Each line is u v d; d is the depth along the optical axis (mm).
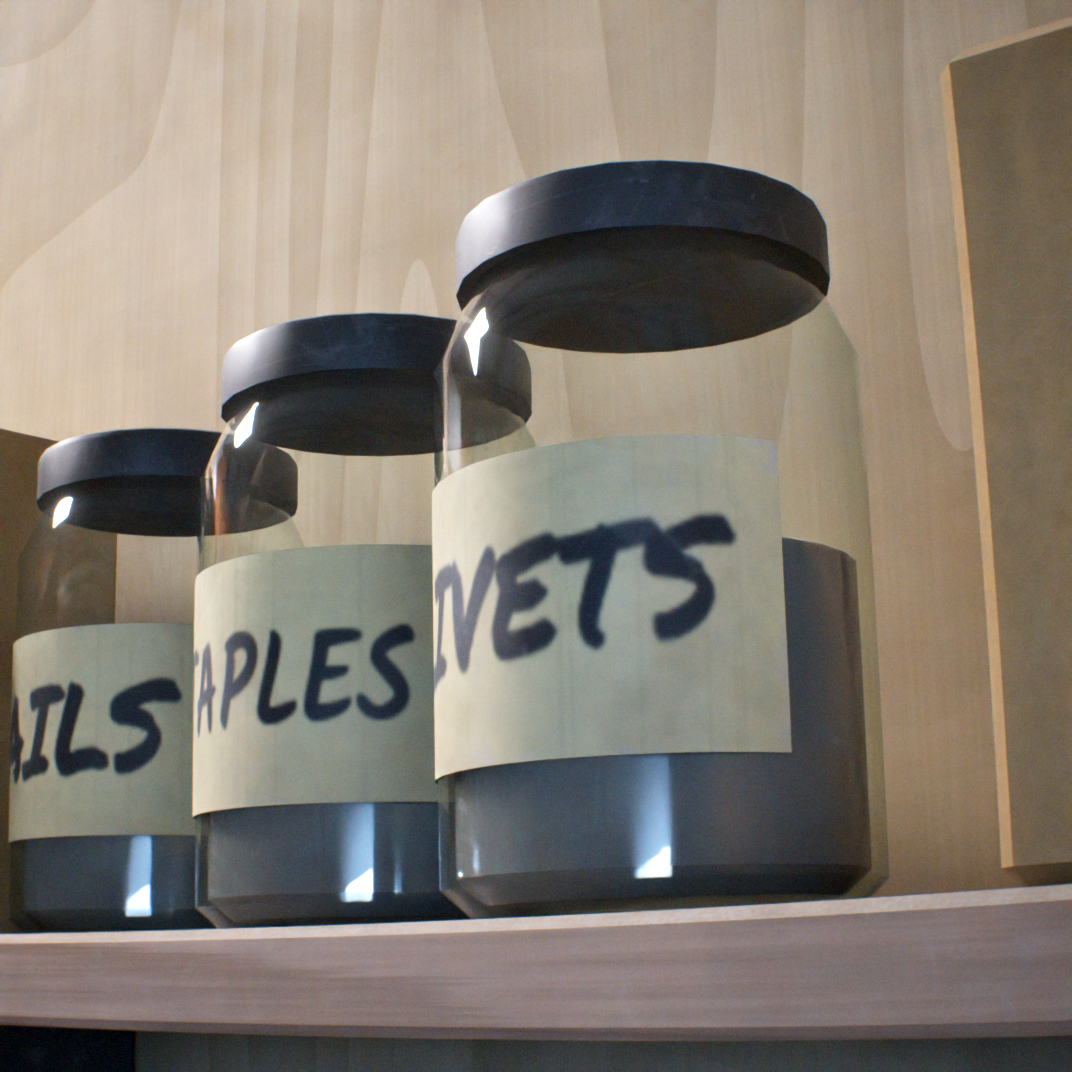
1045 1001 233
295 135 707
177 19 774
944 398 501
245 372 448
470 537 354
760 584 336
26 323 817
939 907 246
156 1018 352
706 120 571
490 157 633
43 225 820
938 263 508
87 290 787
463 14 654
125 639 505
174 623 507
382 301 659
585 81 608
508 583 344
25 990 382
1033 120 260
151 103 777
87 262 791
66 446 531
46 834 501
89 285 787
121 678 503
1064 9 492
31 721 513
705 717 328
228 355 458
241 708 421
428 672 415
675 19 586
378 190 669
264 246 709
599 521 338
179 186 753
